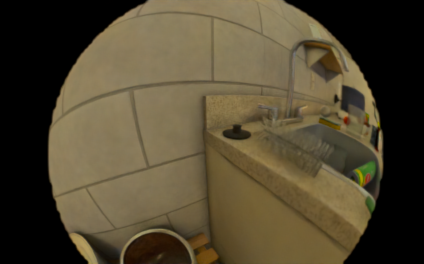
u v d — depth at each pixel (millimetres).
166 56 223
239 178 264
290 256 170
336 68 528
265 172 190
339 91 1266
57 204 125
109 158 246
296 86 518
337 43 657
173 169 358
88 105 172
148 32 170
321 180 147
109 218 293
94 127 200
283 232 182
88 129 192
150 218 383
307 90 597
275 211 193
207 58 272
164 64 230
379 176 112
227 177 307
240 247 348
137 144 275
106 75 170
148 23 154
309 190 133
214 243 629
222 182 338
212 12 202
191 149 363
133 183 305
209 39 247
